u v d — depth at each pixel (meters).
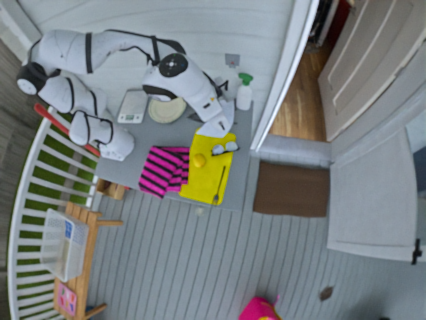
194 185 0.850
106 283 1.253
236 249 1.296
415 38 0.348
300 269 1.114
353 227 0.875
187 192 0.840
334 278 0.985
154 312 1.104
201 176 0.863
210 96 0.493
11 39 0.765
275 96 0.895
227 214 1.431
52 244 0.984
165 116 1.029
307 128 1.630
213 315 1.051
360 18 0.843
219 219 1.434
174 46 0.468
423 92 0.389
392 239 0.468
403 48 0.466
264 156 1.588
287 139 1.614
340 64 1.292
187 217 1.466
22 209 0.760
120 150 0.910
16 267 0.605
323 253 1.126
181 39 0.742
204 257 1.302
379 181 0.725
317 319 0.823
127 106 1.080
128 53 0.880
